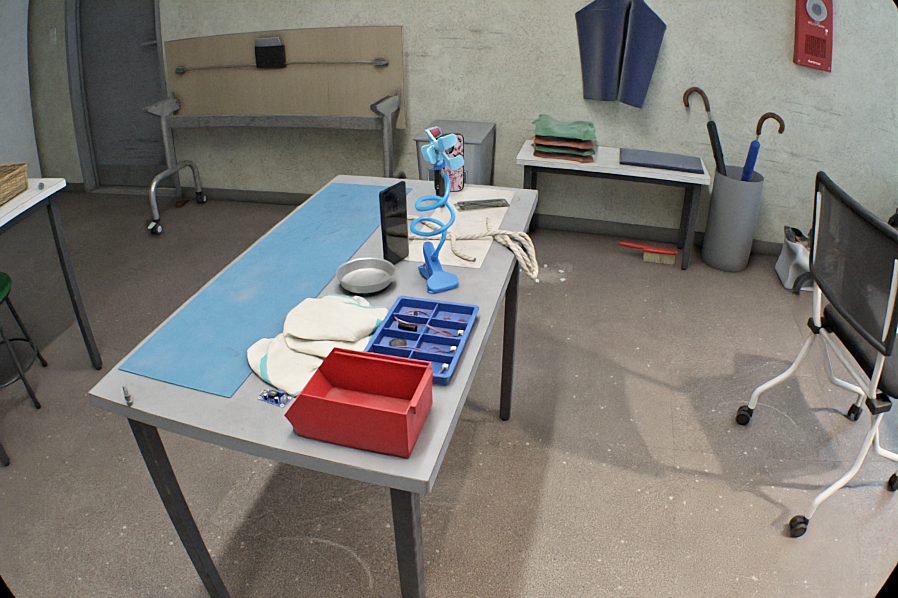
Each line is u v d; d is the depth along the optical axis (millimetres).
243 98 3014
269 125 2892
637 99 2569
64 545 1313
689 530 1431
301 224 1356
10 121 3375
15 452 1601
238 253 2894
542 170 2669
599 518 1495
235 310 1031
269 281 1122
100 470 1596
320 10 2857
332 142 3196
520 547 1424
